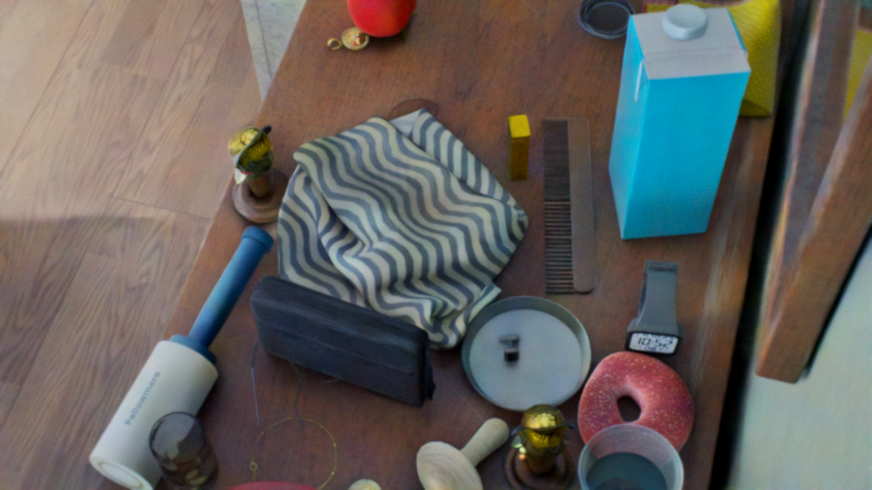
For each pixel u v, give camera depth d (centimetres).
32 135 227.4
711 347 107.2
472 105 120.5
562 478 100.6
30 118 229.4
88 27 239.6
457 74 122.4
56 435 198.6
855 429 53.4
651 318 100.9
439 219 112.1
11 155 225.4
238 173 111.4
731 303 109.2
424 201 113.6
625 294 110.0
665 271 102.2
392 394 103.4
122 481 101.6
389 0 119.2
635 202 108.1
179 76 233.2
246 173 110.6
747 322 120.4
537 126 119.1
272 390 106.4
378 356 98.5
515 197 115.2
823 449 60.4
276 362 107.7
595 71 122.1
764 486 79.8
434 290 109.7
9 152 225.7
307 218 114.0
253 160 109.0
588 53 123.2
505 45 124.0
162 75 233.4
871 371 52.7
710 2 124.5
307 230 113.6
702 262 111.3
